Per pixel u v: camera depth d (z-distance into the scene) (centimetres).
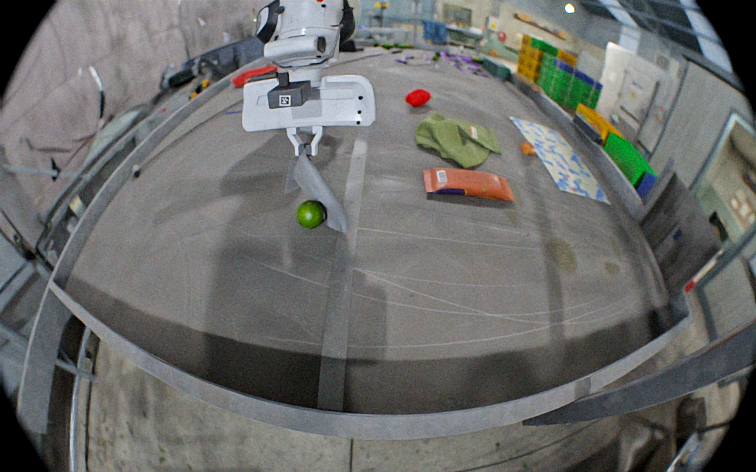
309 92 25.6
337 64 117.7
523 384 26.4
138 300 31.7
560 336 30.2
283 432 72.6
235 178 52.6
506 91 105.5
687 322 17.8
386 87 89.6
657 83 147.6
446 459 66.1
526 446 63.5
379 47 171.2
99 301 29.2
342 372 28.8
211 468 53.2
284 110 30.4
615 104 312.5
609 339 27.9
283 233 42.4
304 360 29.6
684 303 21.8
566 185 53.9
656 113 185.1
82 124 88.3
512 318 32.9
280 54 20.7
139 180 57.6
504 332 31.7
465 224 44.1
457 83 101.6
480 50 673.5
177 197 49.7
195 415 68.9
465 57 166.3
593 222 46.1
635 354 19.1
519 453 62.1
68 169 85.9
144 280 34.6
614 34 292.8
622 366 18.7
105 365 66.3
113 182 51.8
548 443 61.5
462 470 61.9
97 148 128.2
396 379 28.4
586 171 60.9
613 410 10.9
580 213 47.7
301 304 34.6
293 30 21.8
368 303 35.0
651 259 38.4
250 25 325.5
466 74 118.6
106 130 135.1
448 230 43.2
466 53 171.0
